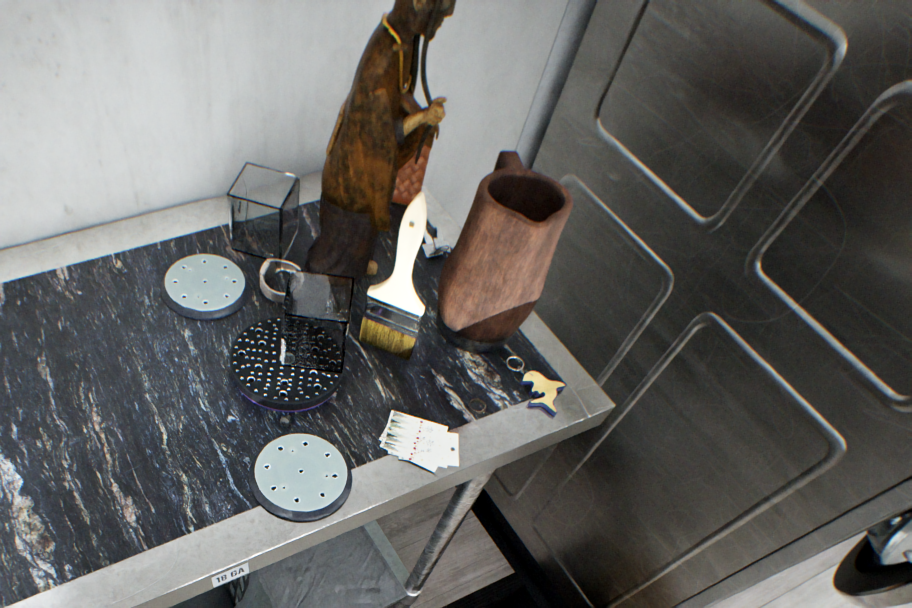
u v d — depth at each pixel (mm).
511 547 1599
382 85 563
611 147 886
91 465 635
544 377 728
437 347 744
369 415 692
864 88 619
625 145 869
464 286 663
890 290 667
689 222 830
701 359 898
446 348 745
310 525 626
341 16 718
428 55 810
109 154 729
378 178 636
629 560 1208
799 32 647
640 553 1173
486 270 635
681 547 1076
